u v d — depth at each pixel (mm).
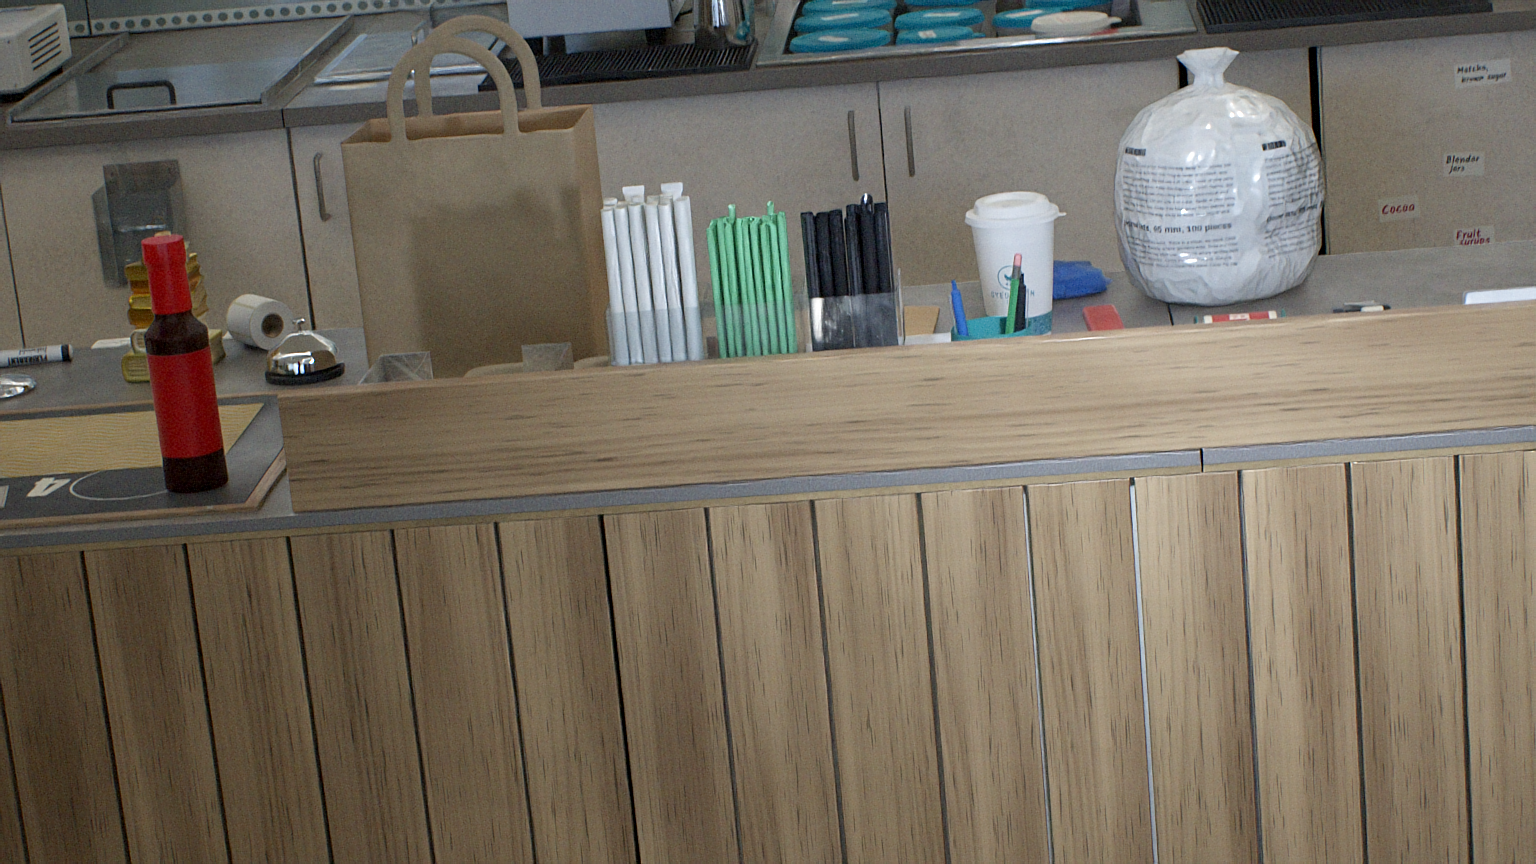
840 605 3116
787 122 5294
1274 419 3053
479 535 3115
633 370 3071
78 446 3400
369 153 3442
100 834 3217
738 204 5334
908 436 3075
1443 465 3051
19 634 3165
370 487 3114
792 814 3176
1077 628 3111
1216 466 3061
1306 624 3099
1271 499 3068
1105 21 5322
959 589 3106
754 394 3071
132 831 3215
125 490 3232
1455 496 3060
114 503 3192
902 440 3076
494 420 3090
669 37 5644
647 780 3174
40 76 5677
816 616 3121
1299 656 3108
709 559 3117
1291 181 3514
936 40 5307
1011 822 3167
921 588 3108
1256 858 3165
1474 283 3556
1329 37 5190
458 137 3428
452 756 3177
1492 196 5271
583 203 3459
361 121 5302
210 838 3213
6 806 3214
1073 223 5316
